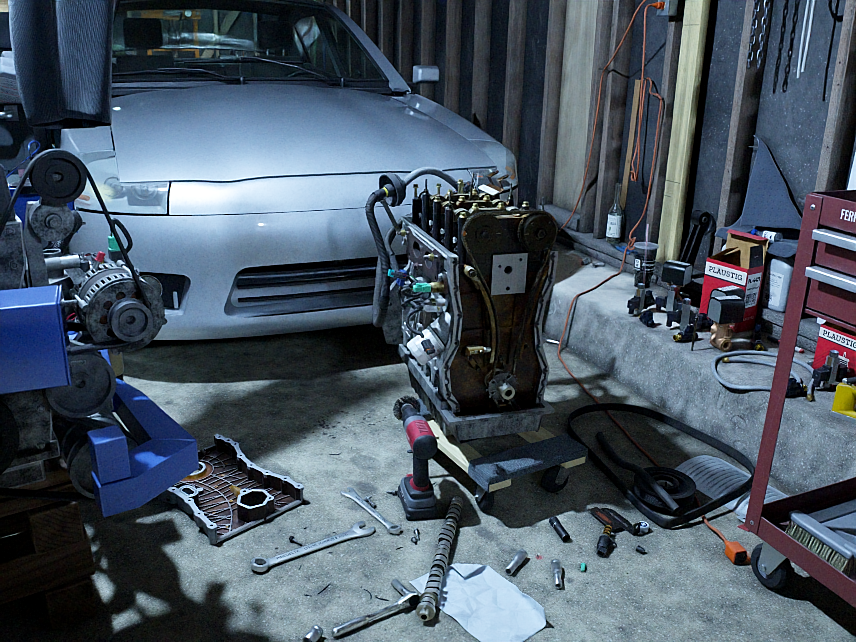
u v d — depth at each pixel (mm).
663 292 3058
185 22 7176
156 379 2601
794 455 2030
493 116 4533
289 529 1811
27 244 1160
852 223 1304
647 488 1931
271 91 3302
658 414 2392
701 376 2359
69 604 1467
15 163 2532
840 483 1714
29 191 1732
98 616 1506
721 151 2904
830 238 1324
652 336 2584
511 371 1845
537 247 1731
